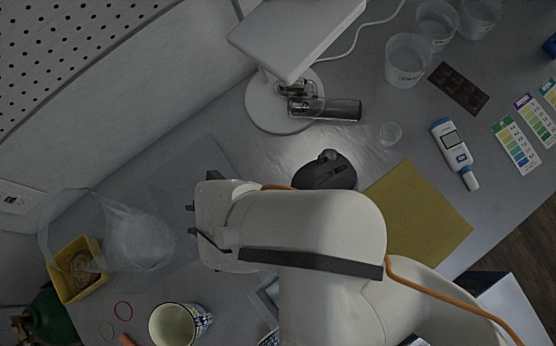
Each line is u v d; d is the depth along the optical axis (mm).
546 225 1469
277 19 431
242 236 313
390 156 730
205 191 405
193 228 491
